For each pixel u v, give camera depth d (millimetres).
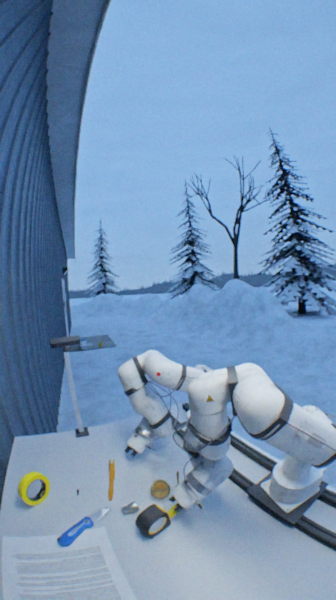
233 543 266
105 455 658
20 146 1096
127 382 640
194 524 348
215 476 365
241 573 173
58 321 4122
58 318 4126
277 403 260
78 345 6399
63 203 4427
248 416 269
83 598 111
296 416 249
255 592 111
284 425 243
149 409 620
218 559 227
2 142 763
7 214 1067
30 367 1458
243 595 112
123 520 369
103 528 334
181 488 381
